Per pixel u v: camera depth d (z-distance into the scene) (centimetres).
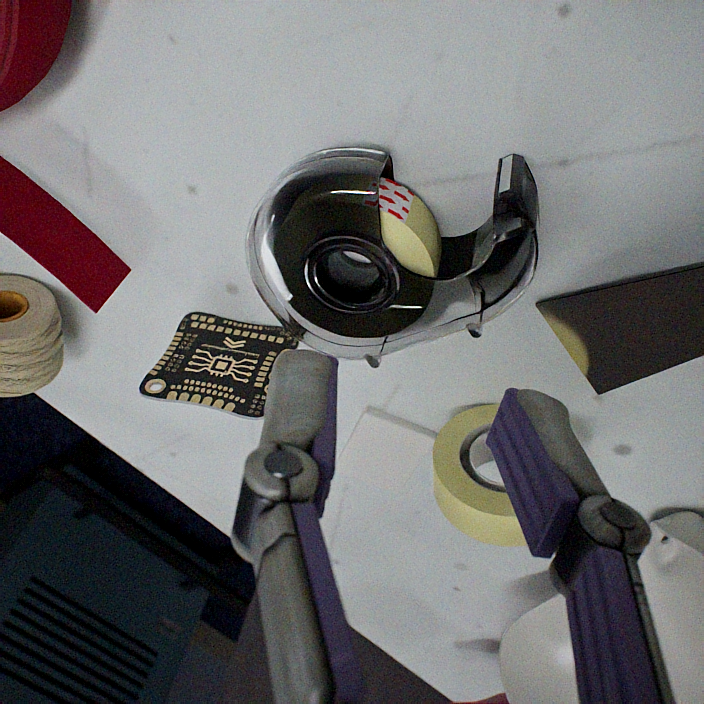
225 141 22.5
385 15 18.7
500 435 14.4
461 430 26.7
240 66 20.7
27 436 186.2
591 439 27.8
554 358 25.4
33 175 25.3
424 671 46.0
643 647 9.0
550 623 32.2
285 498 10.1
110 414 34.4
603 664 9.3
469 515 24.3
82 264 24.9
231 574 212.9
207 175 23.5
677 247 21.3
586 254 22.2
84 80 22.2
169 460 36.0
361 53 19.6
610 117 19.2
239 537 10.7
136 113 22.6
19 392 28.4
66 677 159.8
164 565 190.2
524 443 13.1
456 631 41.2
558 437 13.1
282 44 19.9
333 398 12.7
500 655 32.0
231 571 211.6
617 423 26.9
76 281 24.4
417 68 19.5
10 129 24.2
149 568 186.5
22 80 19.5
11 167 24.4
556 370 25.8
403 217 20.6
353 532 36.5
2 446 192.9
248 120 21.8
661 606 30.2
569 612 10.9
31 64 19.2
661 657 8.9
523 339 25.1
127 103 22.4
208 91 21.4
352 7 18.8
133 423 34.5
